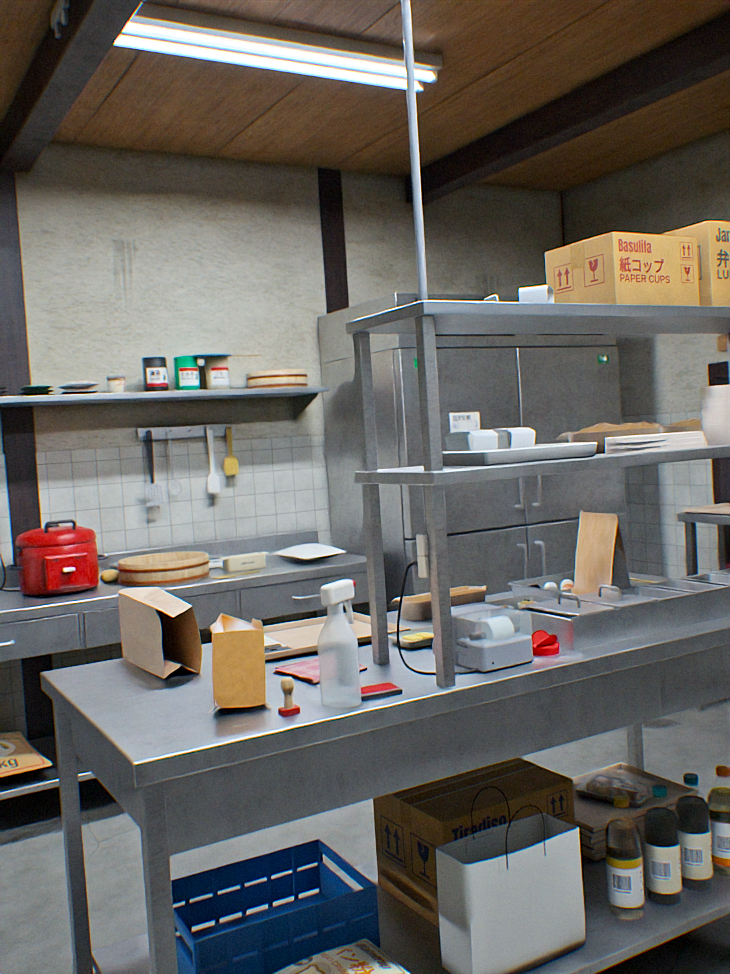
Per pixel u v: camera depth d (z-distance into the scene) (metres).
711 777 3.448
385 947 2.076
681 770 3.534
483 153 4.079
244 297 4.222
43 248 3.790
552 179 4.859
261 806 1.594
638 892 2.121
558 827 2.075
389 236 4.595
